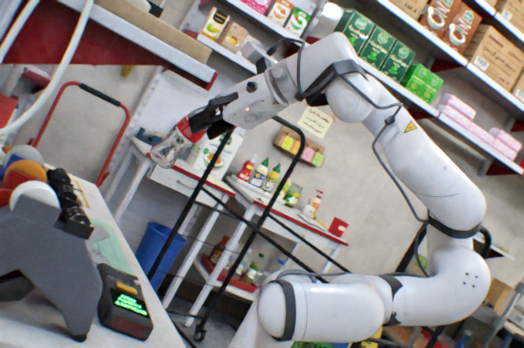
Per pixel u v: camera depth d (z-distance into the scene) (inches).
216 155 124.06
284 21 139.02
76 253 27.36
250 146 156.67
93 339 29.90
